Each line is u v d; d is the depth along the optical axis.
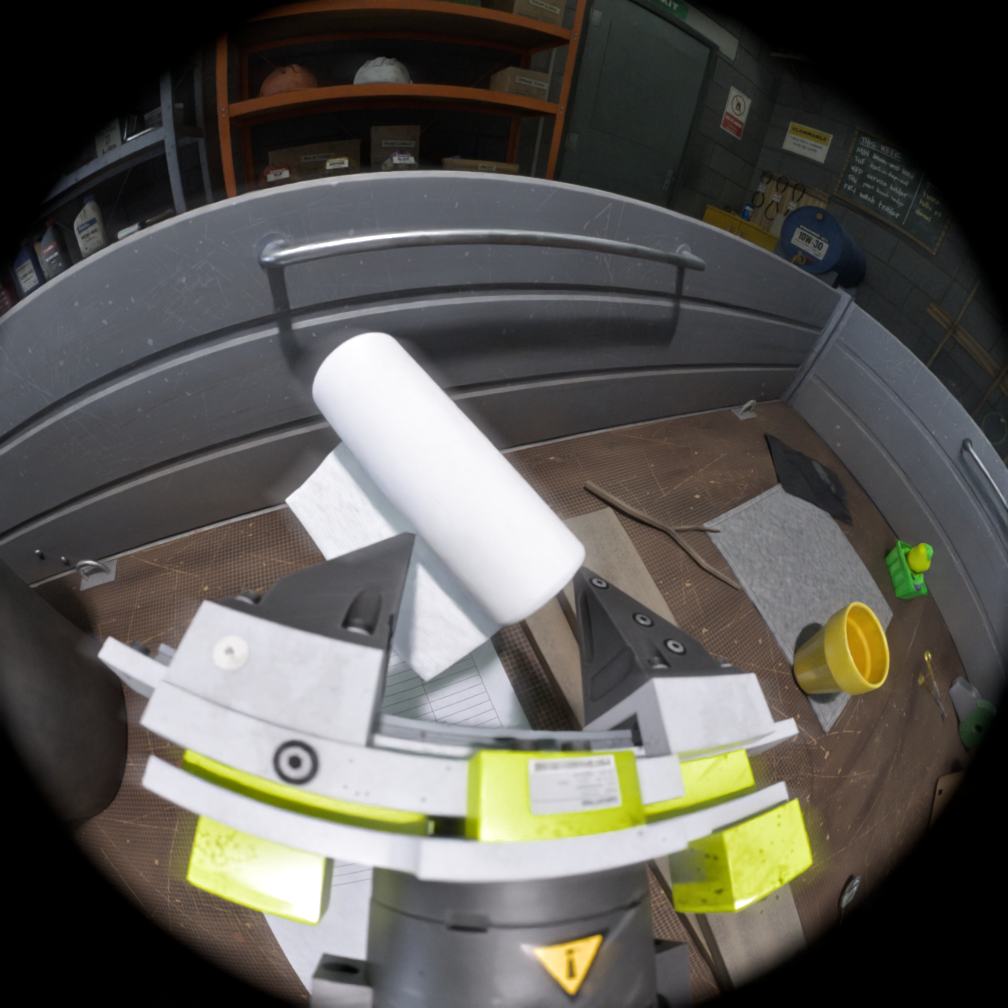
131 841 0.119
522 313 0.314
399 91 0.619
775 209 1.453
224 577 0.314
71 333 0.126
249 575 0.322
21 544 0.187
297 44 0.449
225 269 0.174
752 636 0.341
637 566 0.334
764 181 1.399
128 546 0.299
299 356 0.258
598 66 0.832
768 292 0.395
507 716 0.278
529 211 0.231
